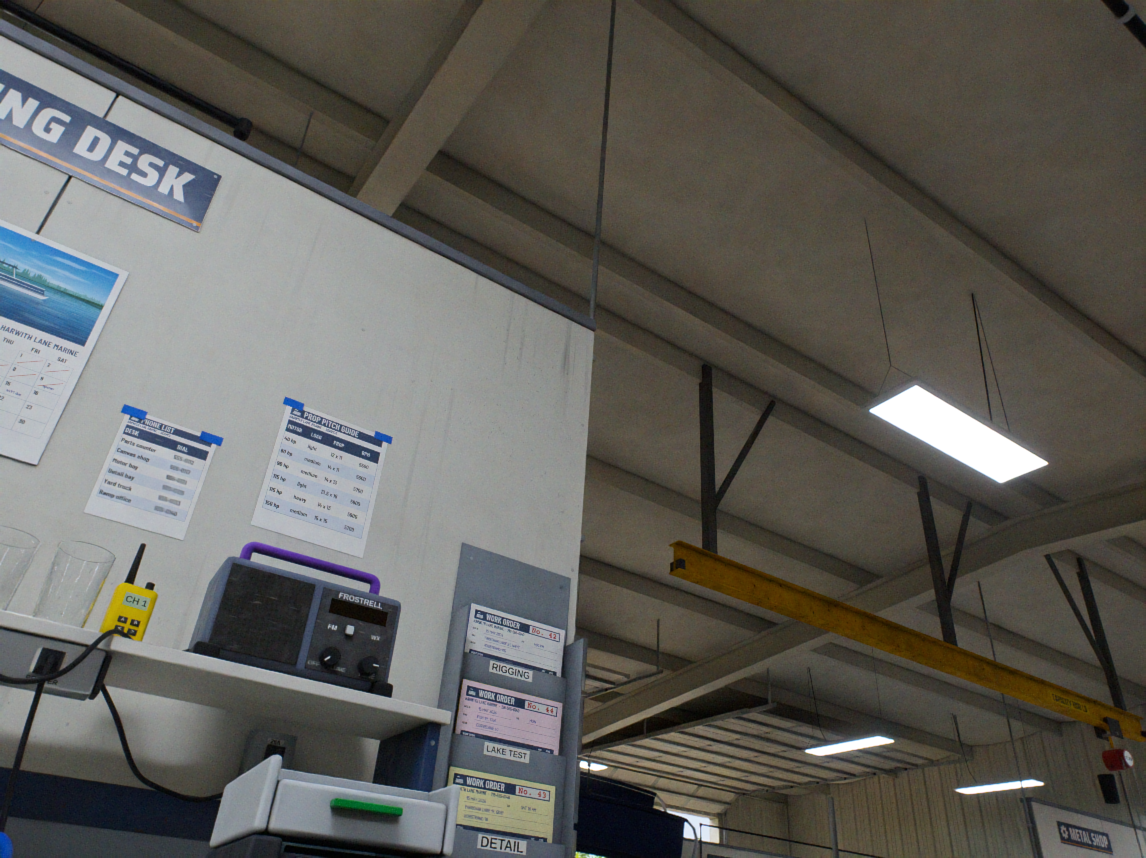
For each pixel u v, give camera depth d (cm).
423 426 185.1
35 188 157.1
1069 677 1101.2
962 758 1188.4
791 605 560.4
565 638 182.5
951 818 1345.8
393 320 192.8
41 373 143.5
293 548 156.4
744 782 1401.4
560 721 168.9
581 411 215.6
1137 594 888.5
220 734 136.2
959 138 422.4
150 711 131.9
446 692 158.2
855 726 1274.7
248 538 152.3
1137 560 805.2
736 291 547.3
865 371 610.5
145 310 159.4
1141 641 998.1
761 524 807.5
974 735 1297.1
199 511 149.3
